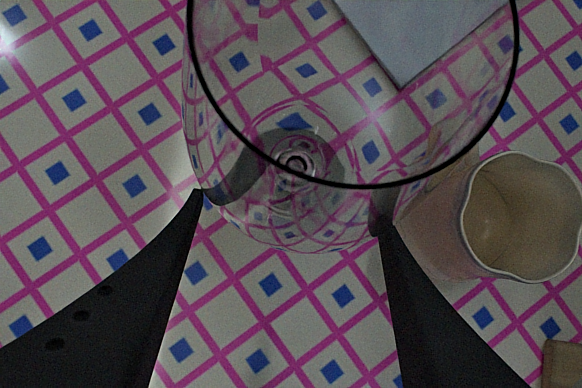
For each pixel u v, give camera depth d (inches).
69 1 11.47
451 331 4.34
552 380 11.21
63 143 11.08
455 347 4.16
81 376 3.19
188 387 10.78
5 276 10.63
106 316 3.70
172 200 11.20
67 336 3.46
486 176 10.65
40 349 3.31
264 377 10.98
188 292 11.01
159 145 11.31
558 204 8.81
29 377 3.10
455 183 8.74
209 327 10.97
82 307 3.74
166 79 11.50
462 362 4.01
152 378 10.72
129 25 11.55
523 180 9.43
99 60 11.39
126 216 11.05
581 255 12.12
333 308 11.32
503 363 4.10
